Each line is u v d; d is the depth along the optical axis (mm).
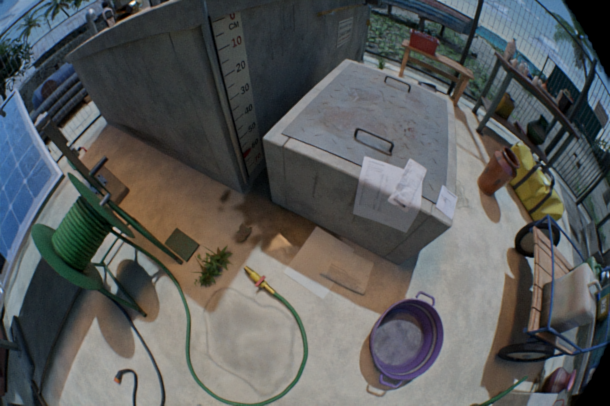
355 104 842
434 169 659
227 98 671
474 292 816
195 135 915
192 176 1254
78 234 549
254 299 903
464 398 533
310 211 998
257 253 1007
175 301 898
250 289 925
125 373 692
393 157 687
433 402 574
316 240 1025
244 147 950
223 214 1116
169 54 542
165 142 1193
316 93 896
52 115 1754
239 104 771
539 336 357
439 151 703
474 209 1056
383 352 747
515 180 1047
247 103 810
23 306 756
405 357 720
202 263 990
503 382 489
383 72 1034
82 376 623
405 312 824
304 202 962
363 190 670
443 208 583
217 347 798
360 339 791
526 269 802
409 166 665
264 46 713
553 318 303
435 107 860
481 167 1227
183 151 1147
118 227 611
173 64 578
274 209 1117
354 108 826
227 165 987
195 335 822
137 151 1424
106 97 1154
